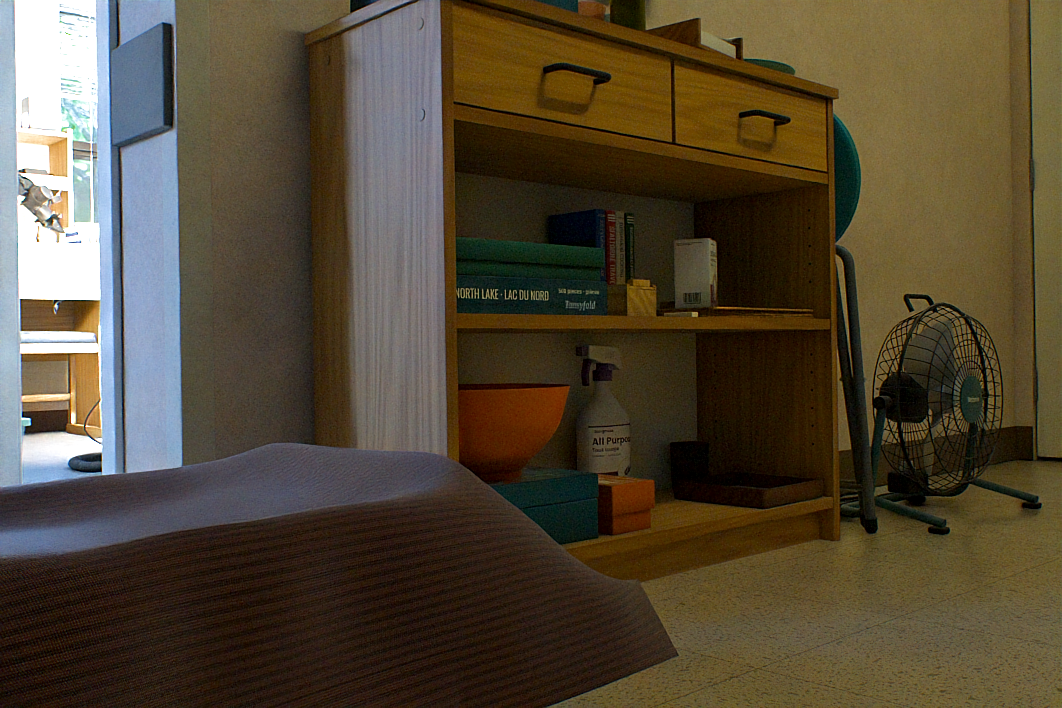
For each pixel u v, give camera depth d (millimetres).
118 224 1522
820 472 1880
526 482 1412
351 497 931
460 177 1684
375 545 800
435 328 1292
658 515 1689
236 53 1441
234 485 1036
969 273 2929
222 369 1421
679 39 1621
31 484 976
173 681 652
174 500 1016
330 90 1461
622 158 1580
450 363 1282
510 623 845
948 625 1295
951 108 2868
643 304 1561
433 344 1295
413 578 809
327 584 764
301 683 730
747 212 1989
